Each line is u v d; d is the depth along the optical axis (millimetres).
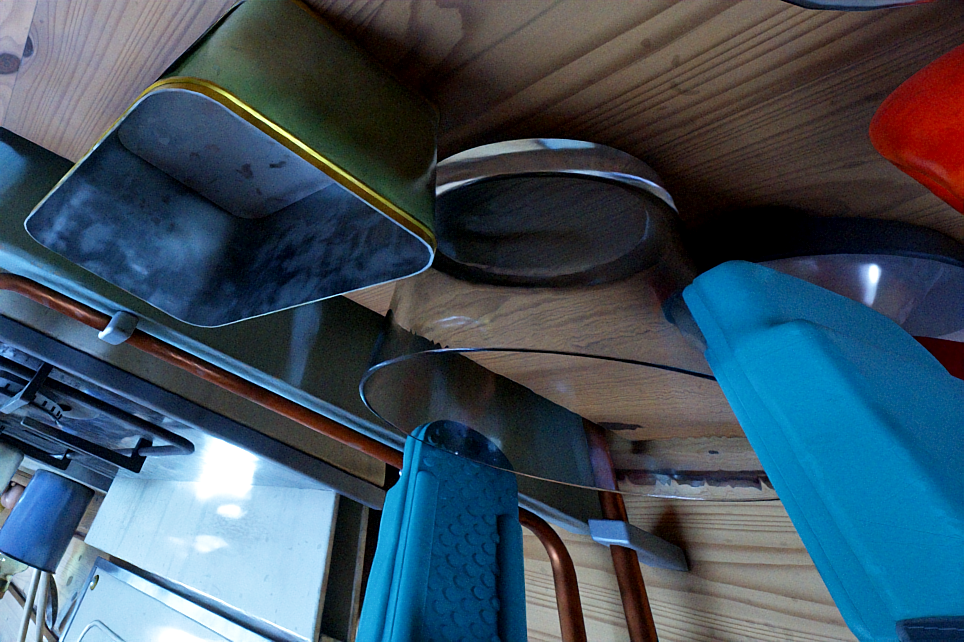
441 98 150
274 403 237
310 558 336
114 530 620
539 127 147
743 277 86
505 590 112
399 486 135
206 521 467
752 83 120
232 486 470
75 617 657
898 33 104
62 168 269
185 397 346
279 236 187
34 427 410
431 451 140
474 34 132
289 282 155
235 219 220
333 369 255
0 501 1163
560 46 128
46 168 264
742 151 133
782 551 212
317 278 144
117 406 375
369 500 349
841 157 127
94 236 178
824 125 122
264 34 118
